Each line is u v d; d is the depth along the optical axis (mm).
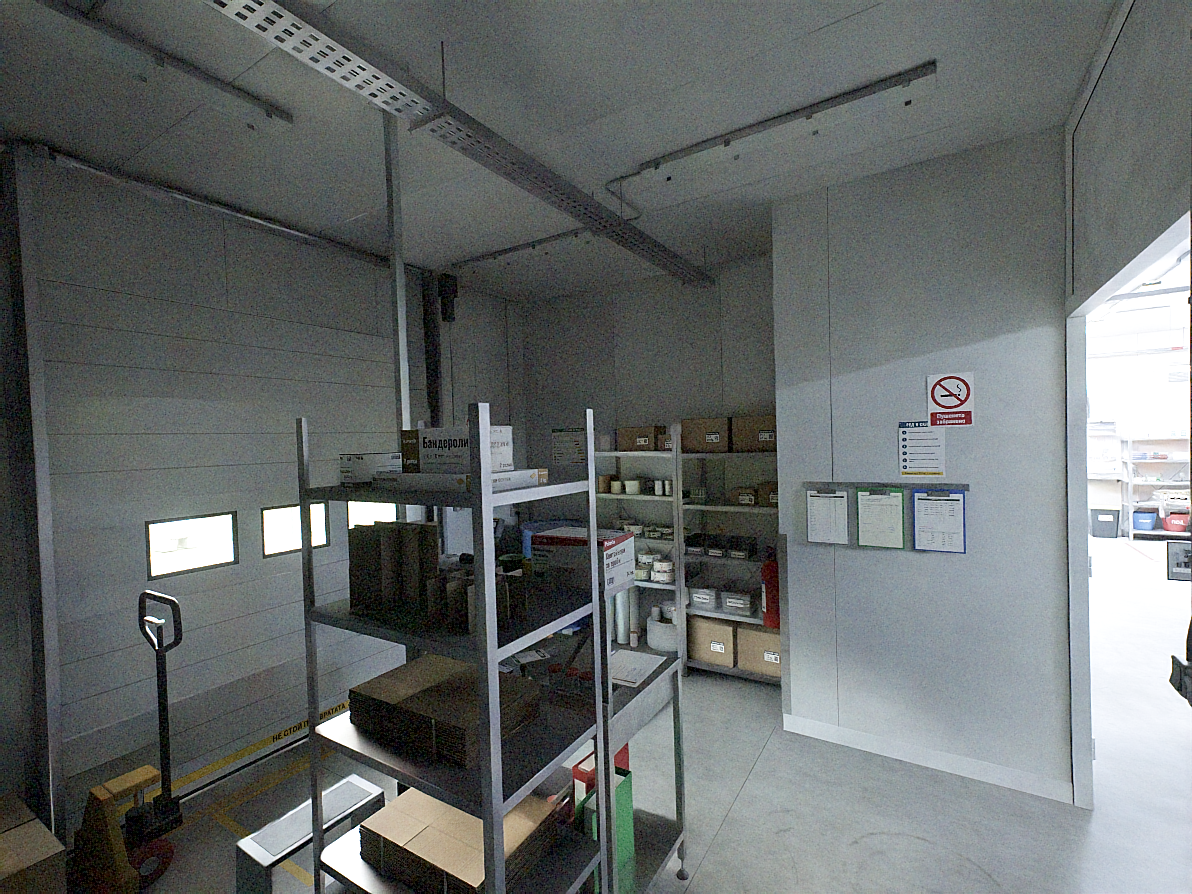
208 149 2532
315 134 2431
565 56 1986
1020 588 2698
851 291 3047
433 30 1846
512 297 5226
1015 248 2660
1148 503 8338
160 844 2329
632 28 1863
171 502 2874
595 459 5058
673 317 4592
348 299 3864
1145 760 2948
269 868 1867
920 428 2893
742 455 3797
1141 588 5985
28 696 2506
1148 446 8593
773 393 4174
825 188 3100
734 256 4241
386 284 4131
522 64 2021
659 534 4277
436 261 4139
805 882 2202
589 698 1862
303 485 1686
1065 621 2613
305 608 1705
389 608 1648
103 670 2615
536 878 1608
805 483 3212
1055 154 2571
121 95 2144
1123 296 5188
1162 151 1525
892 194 2926
